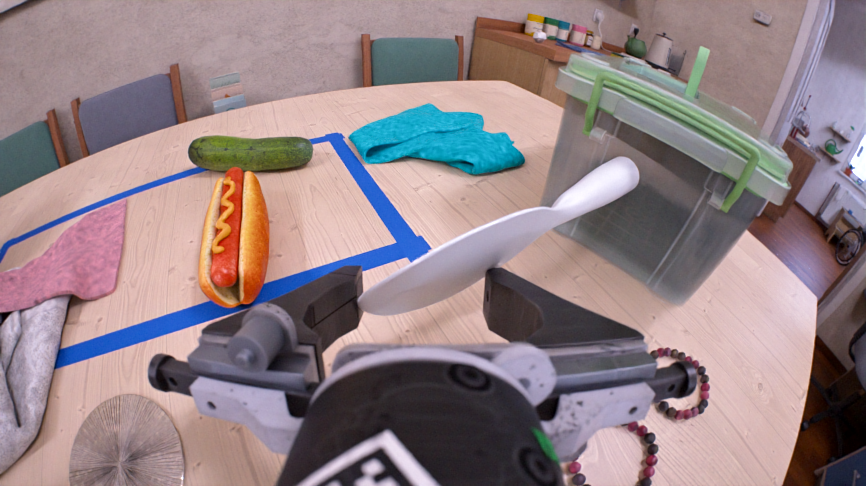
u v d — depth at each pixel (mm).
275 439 66
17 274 164
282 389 80
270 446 66
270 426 65
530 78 1082
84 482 92
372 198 337
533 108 641
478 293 255
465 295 253
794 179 1942
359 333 219
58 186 318
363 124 486
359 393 52
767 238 1975
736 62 1271
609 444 166
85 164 370
